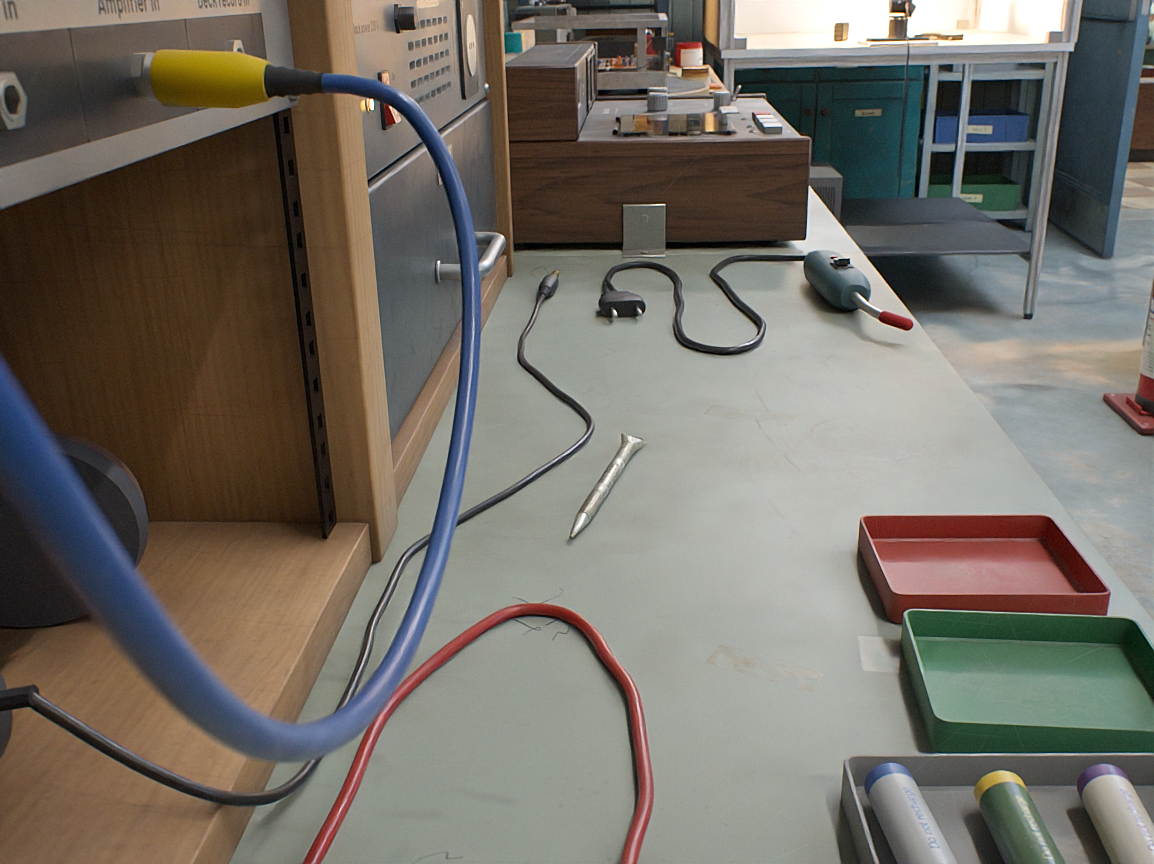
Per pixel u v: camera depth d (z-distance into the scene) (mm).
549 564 503
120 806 329
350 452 488
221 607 434
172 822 322
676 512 550
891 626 449
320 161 443
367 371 482
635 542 521
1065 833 337
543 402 699
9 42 237
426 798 360
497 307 907
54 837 317
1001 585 474
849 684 413
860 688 410
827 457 608
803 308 884
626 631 450
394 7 595
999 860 327
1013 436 2851
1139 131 6762
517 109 1044
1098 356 3426
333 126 438
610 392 713
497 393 716
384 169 587
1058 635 430
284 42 416
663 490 574
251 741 127
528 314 886
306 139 441
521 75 1032
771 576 489
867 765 354
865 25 4505
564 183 1066
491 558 510
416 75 653
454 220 295
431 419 645
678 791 361
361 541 488
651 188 1063
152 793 334
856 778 356
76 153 264
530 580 490
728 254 1064
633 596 476
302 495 497
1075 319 3796
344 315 466
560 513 552
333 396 479
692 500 562
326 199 449
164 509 504
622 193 1066
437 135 295
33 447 82
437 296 699
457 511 255
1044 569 486
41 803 331
